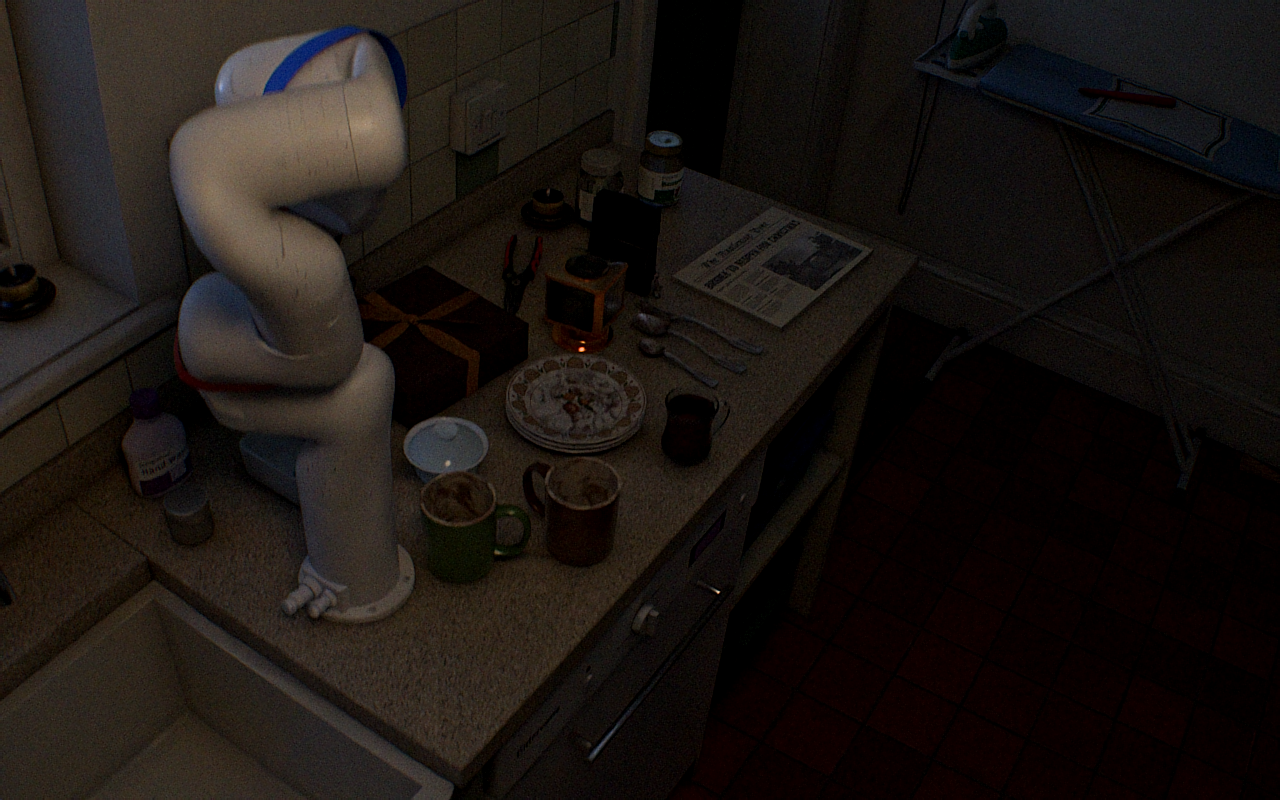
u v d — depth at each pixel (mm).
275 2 1291
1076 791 2144
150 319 1289
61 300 1293
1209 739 2255
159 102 1206
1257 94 2542
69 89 1160
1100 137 2818
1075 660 2404
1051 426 3019
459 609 1235
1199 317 2910
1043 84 2560
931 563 2598
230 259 818
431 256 1754
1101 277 2785
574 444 1417
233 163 799
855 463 2833
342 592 1184
